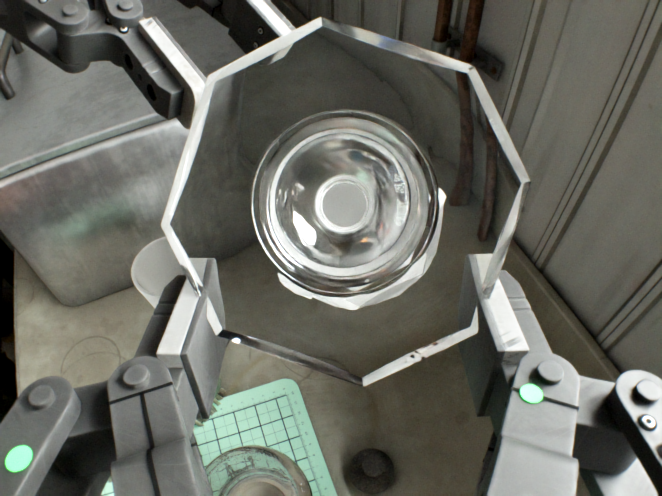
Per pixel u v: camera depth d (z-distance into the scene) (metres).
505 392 0.086
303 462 0.474
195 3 0.184
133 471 0.061
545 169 0.464
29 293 0.617
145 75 0.143
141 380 0.080
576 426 0.077
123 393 0.079
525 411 0.074
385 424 0.500
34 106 0.477
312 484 0.459
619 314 0.422
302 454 0.479
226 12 0.179
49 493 0.081
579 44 0.361
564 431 0.070
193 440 0.093
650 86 0.312
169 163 0.498
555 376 0.078
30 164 0.424
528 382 0.079
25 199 0.445
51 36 0.149
